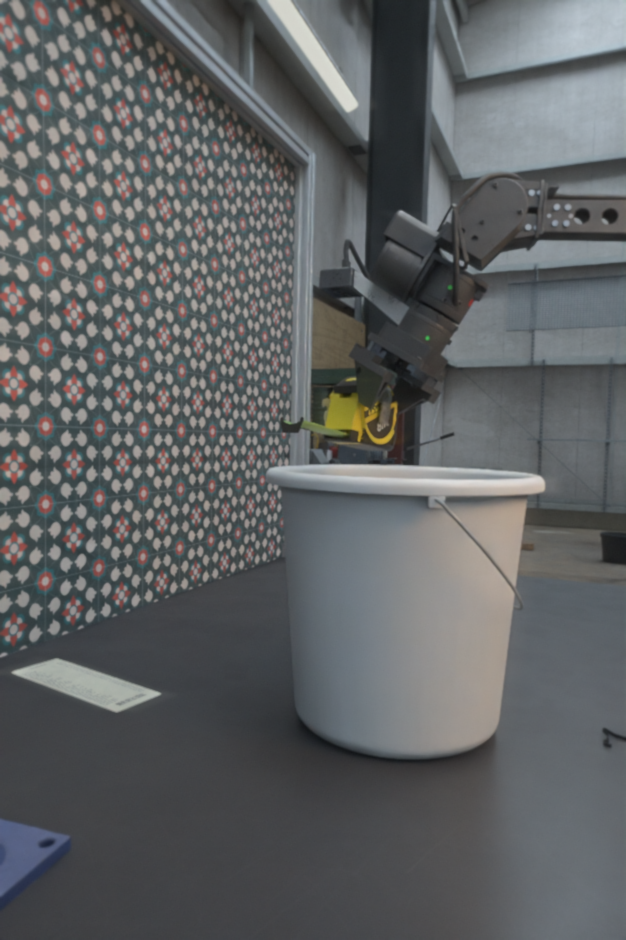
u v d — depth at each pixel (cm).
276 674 88.6
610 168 872.1
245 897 46.2
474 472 83.3
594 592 142.0
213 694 81.4
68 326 102.5
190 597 129.3
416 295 73.5
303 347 173.8
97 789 59.6
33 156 95.4
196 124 131.5
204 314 136.6
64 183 100.8
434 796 59.6
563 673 91.9
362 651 64.4
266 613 118.8
